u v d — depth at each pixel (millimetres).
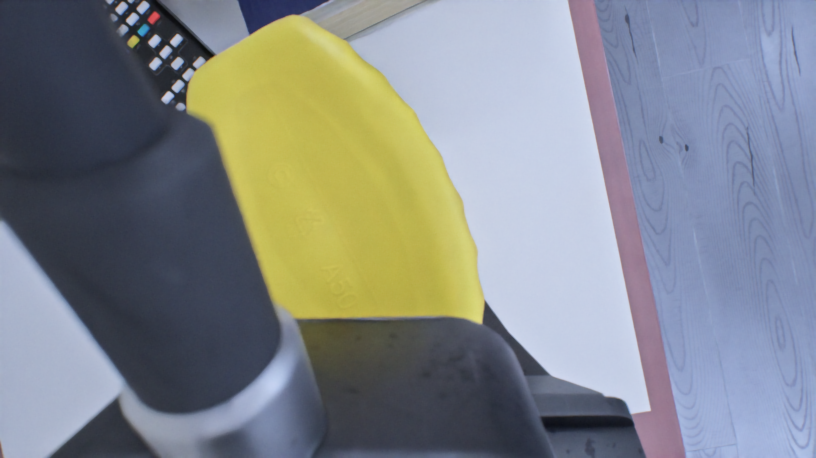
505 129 284
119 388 306
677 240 1009
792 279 992
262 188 102
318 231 101
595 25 281
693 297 1008
